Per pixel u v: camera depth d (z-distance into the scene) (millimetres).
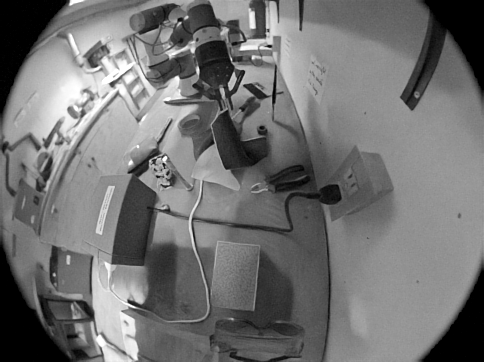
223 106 312
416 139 83
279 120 487
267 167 396
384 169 134
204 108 553
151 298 241
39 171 449
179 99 575
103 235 209
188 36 237
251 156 389
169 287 259
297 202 343
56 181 534
